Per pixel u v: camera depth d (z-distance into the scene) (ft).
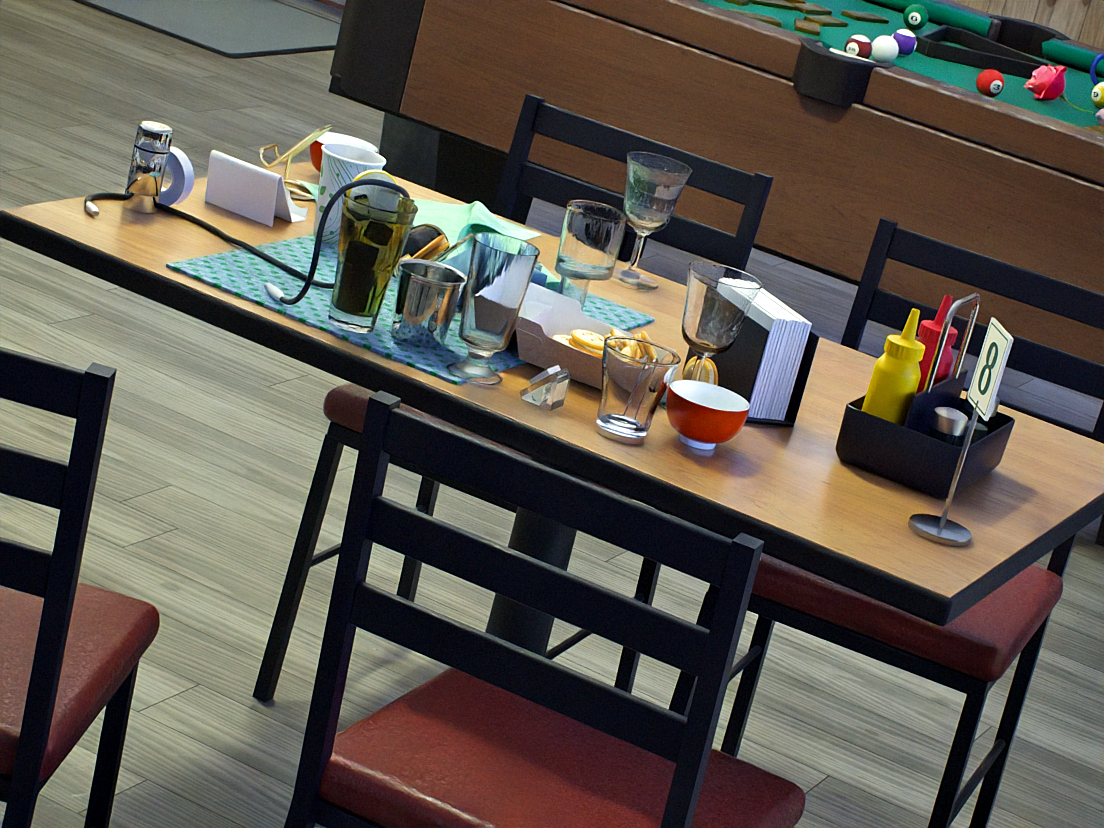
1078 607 16.928
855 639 11.524
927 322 10.267
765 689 14.407
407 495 15.822
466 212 12.042
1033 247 16.950
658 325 11.125
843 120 17.372
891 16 20.782
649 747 8.199
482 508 15.931
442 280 10.110
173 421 16.015
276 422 16.448
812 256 17.616
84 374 7.863
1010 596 11.940
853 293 23.184
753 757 13.537
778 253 17.878
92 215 10.577
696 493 9.236
